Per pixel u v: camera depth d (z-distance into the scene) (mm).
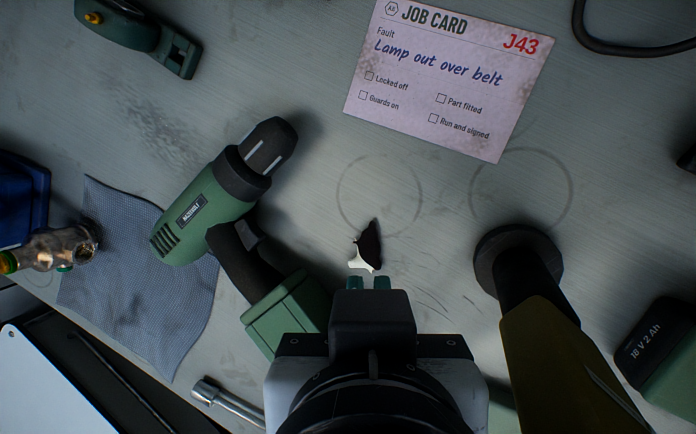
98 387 672
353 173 372
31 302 818
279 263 423
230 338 471
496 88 315
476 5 306
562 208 323
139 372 735
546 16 294
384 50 334
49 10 435
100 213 486
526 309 213
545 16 294
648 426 153
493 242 325
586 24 288
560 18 292
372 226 370
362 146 362
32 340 640
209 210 362
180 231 376
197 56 385
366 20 334
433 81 328
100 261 508
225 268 383
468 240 353
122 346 536
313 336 168
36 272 554
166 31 380
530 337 190
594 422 128
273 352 374
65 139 475
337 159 373
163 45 385
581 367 157
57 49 445
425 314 384
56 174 494
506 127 319
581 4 281
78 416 646
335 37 346
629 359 312
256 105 385
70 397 641
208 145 414
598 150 305
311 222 398
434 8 314
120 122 443
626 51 276
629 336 324
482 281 336
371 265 375
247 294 378
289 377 138
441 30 317
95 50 429
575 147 309
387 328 132
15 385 679
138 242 479
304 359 149
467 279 362
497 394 368
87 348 688
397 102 341
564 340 175
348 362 127
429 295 378
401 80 336
